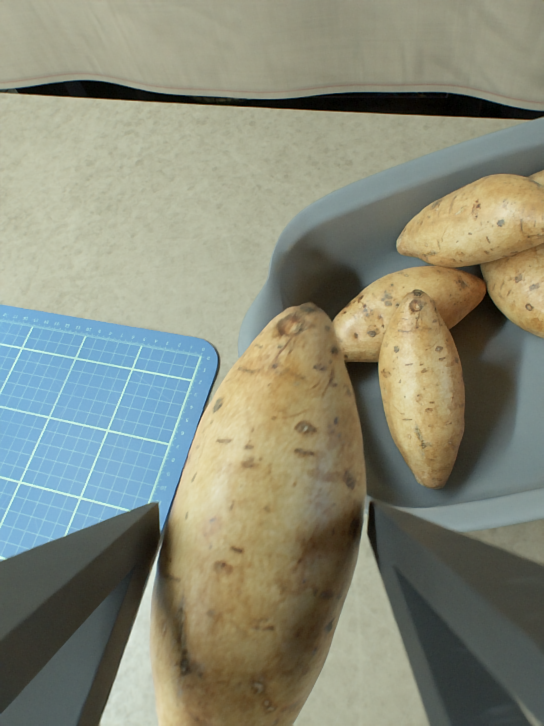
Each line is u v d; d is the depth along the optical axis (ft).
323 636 0.414
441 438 1.055
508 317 1.221
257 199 1.598
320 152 1.630
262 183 1.619
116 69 1.853
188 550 0.402
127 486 1.292
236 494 0.403
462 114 4.708
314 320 0.470
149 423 1.349
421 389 1.043
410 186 1.226
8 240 1.698
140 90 5.279
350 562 0.440
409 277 1.182
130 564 0.391
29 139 1.875
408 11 1.456
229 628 0.380
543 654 0.222
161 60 1.735
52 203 1.732
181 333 1.453
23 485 1.338
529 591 0.278
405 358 1.059
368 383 1.280
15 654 0.243
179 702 0.393
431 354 1.047
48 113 1.914
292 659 0.392
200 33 1.616
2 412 1.434
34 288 1.602
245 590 0.385
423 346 1.049
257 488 0.404
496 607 0.261
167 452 1.310
